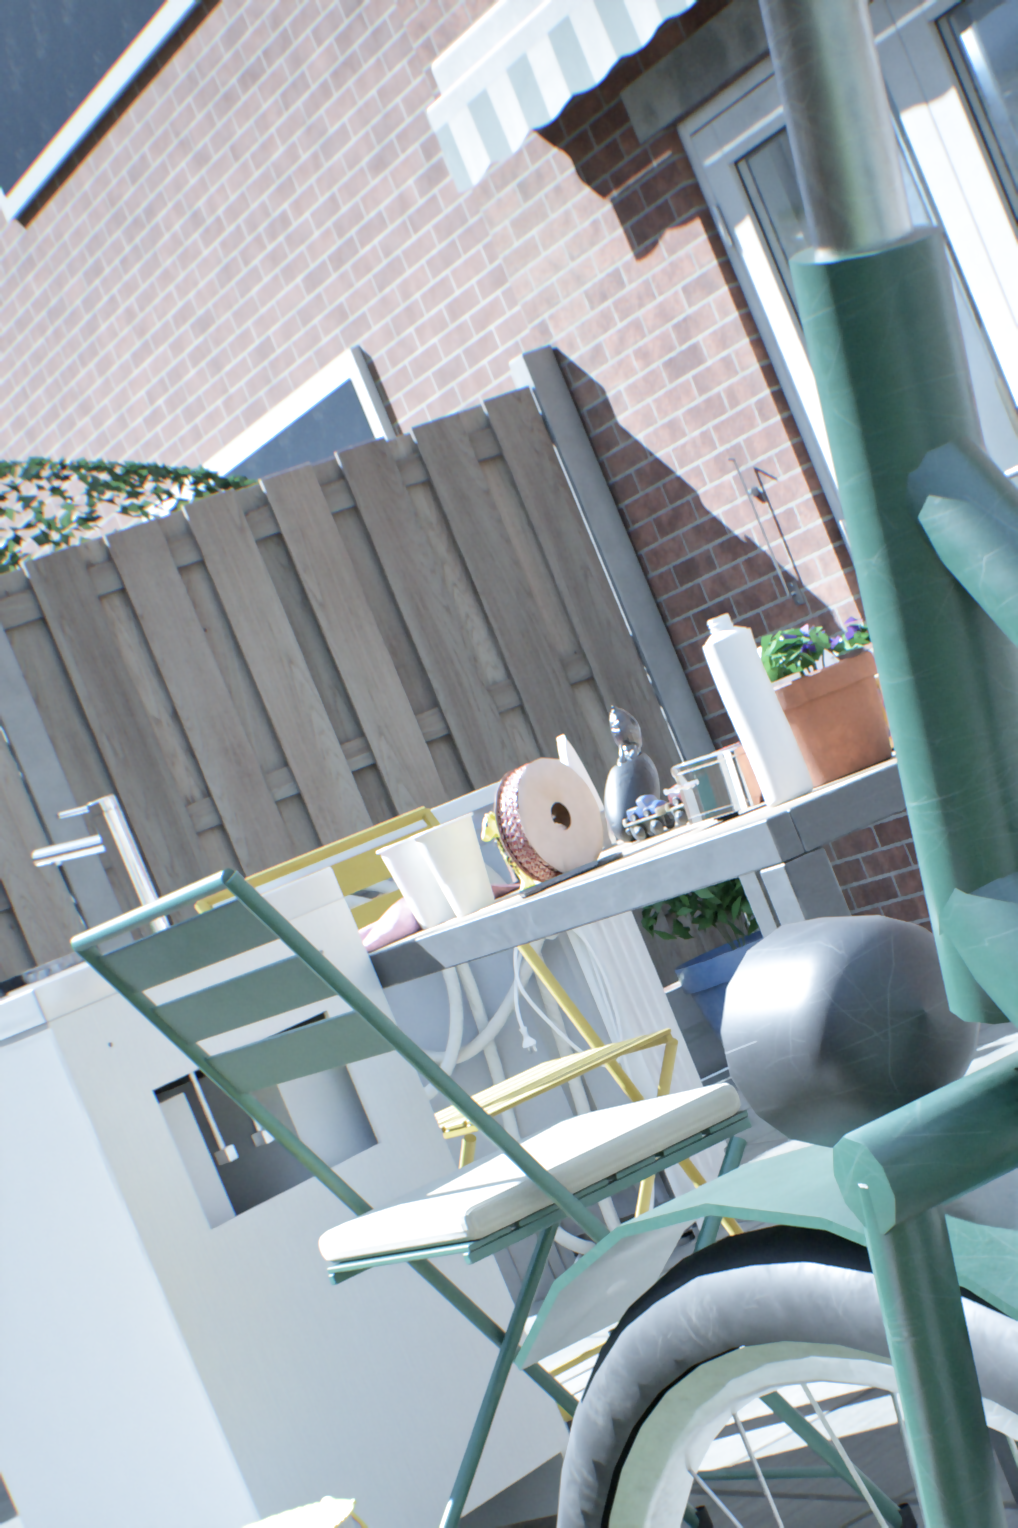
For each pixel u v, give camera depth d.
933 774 0.846
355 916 4.928
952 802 0.846
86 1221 3.732
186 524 8.120
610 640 8.568
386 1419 3.896
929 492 0.811
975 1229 0.937
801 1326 1.022
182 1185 3.752
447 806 5.863
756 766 3.414
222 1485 3.739
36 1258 3.801
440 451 8.405
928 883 0.867
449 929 3.852
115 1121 3.703
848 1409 4.101
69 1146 3.709
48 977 6.957
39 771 7.843
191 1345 3.706
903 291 0.799
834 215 0.798
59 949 7.844
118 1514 3.860
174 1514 3.802
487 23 7.953
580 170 8.118
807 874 3.210
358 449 8.305
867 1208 0.869
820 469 7.823
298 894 3.994
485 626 8.452
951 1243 0.933
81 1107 3.677
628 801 4.180
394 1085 4.037
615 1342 1.149
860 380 0.807
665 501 8.396
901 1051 0.929
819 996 0.930
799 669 3.471
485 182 8.520
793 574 8.032
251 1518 3.728
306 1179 3.976
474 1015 5.877
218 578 8.108
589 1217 3.257
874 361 0.804
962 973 0.869
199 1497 3.768
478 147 8.096
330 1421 3.831
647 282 8.064
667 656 8.617
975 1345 0.939
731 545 8.216
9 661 7.835
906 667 0.836
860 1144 0.861
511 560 8.464
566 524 8.544
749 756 3.419
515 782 3.818
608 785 4.215
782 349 7.758
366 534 8.330
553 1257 5.975
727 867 3.287
